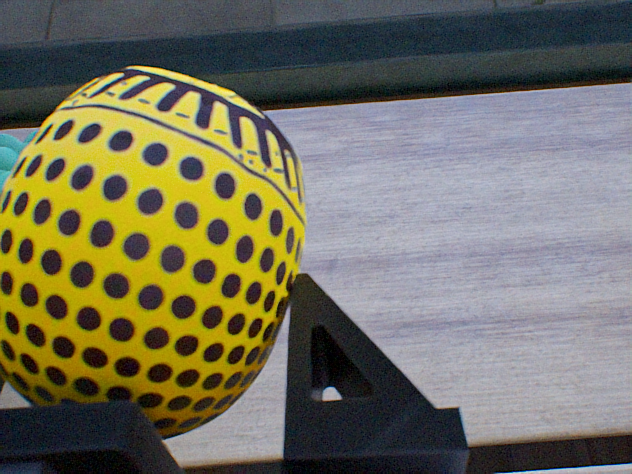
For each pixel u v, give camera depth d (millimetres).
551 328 464
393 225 508
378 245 500
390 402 99
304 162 539
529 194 518
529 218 508
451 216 511
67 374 102
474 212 512
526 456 994
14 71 534
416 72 548
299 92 562
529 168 530
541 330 464
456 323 468
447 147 542
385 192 523
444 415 97
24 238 100
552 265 488
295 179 120
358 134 551
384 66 536
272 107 568
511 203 515
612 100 561
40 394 108
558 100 563
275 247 113
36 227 99
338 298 480
